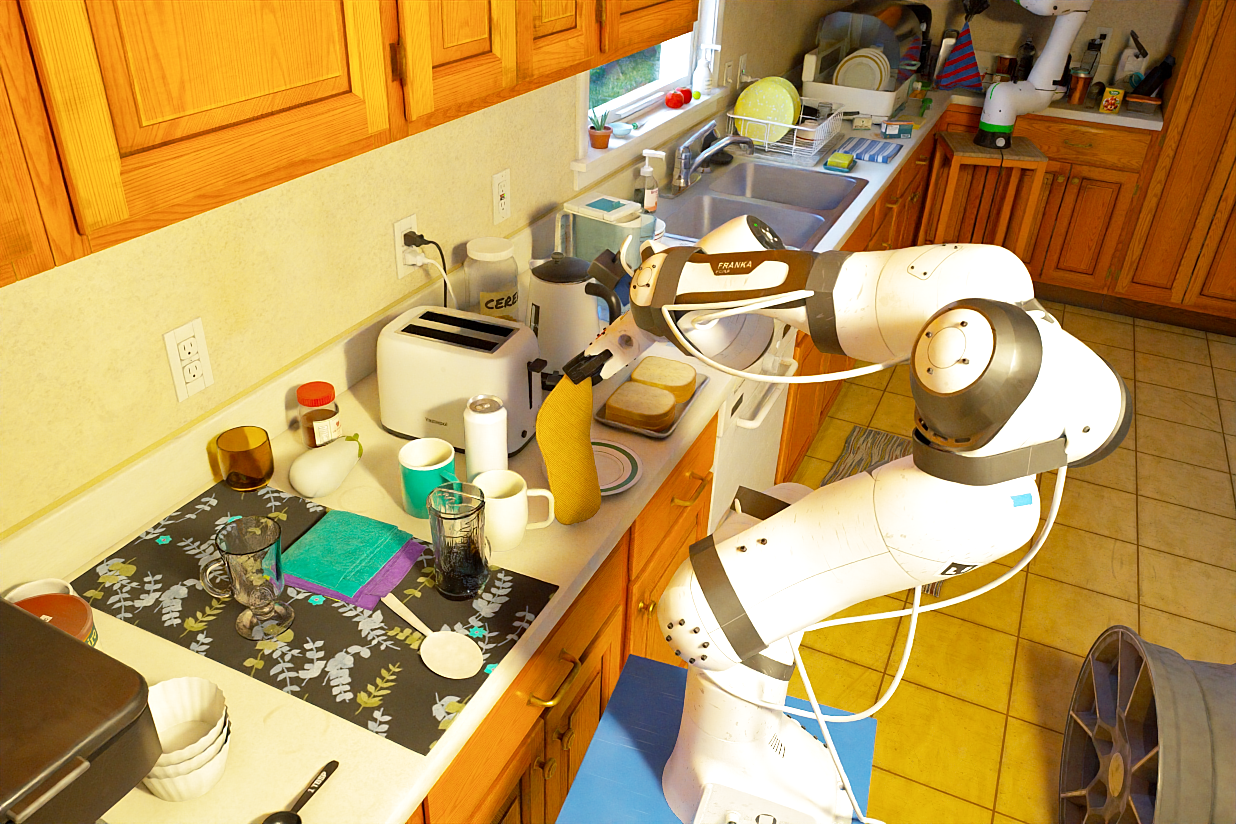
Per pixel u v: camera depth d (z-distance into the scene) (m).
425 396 1.578
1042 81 3.904
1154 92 4.370
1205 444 3.525
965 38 4.277
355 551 1.343
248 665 1.185
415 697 1.153
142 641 1.217
